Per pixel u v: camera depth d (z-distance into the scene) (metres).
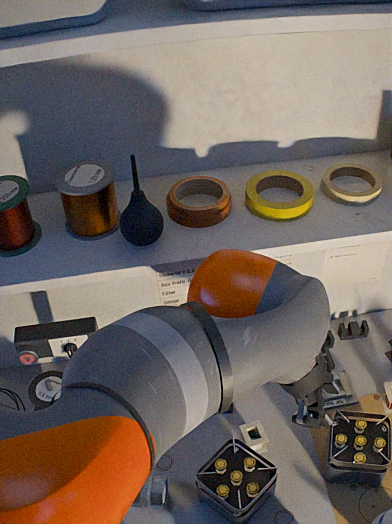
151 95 0.889
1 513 0.338
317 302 0.642
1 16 0.544
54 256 0.848
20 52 0.546
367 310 1.335
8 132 0.889
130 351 0.503
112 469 0.402
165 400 0.492
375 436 1.032
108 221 0.867
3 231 0.831
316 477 1.036
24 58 0.552
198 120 0.933
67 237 0.879
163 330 0.538
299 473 1.045
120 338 0.518
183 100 0.904
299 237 0.852
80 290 1.145
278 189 0.945
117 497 0.401
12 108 0.862
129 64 0.847
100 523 0.382
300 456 1.073
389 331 1.293
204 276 0.671
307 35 0.856
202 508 1.004
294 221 0.881
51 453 0.381
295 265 1.194
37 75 0.833
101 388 0.452
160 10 0.596
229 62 0.870
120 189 0.968
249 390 0.596
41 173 0.951
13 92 0.844
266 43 0.857
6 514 0.339
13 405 1.191
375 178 0.926
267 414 1.150
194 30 0.562
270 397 1.181
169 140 0.950
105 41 0.555
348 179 0.959
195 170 0.998
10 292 0.815
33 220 0.910
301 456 1.073
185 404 0.515
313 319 0.629
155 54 0.843
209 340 0.553
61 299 1.154
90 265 0.829
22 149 0.914
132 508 1.009
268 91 0.915
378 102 0.957
